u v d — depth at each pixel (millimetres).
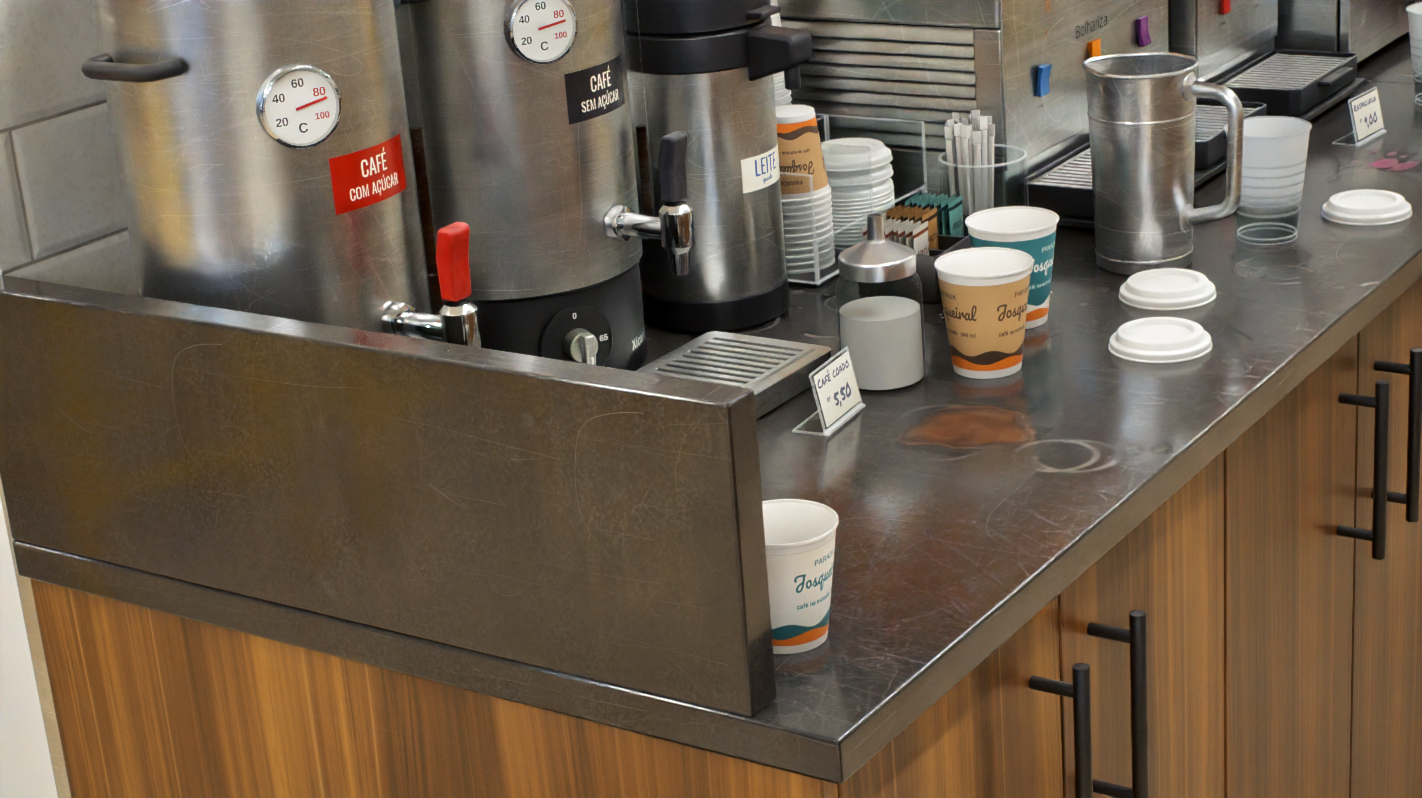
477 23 1800
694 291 2080
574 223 1871
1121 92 2100
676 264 1869
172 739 1743
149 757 1766
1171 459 1737
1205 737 1925
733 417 1339
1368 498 2202
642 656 1433
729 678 1399
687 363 1951
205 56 1582
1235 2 2687
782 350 1956
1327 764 2203
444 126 1833
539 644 1480
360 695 1607
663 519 1387
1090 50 2423
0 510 1805
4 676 1874
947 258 1951
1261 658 2013
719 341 1991
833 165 2286
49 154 1733
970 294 1898
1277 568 2017
